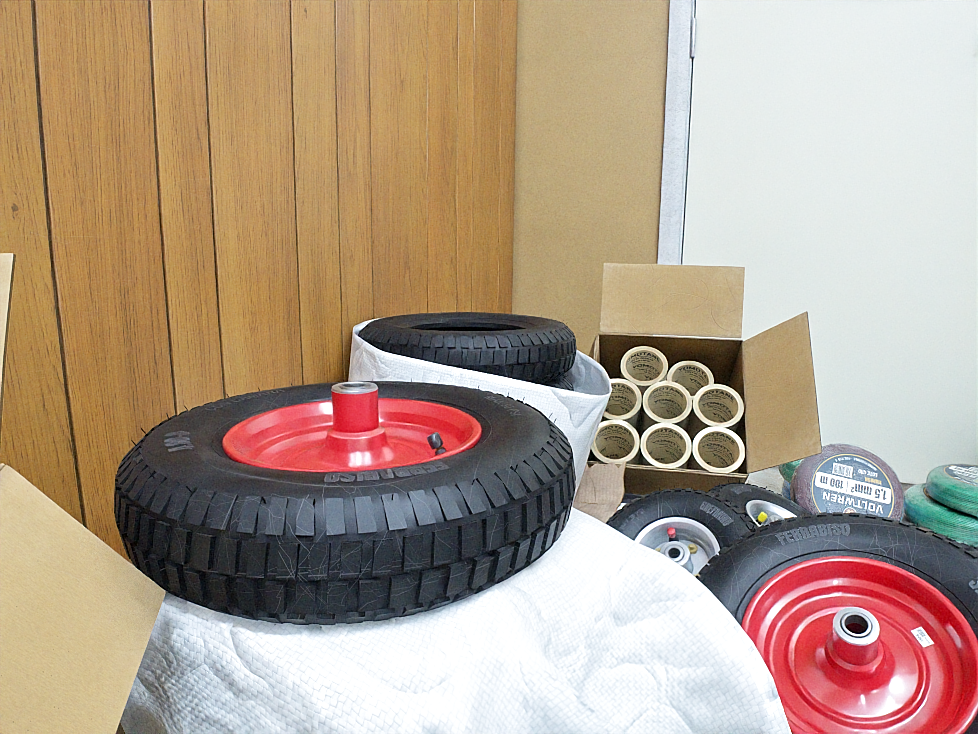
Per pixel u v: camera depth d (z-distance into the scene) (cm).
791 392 110.1
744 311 150.6
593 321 167.0
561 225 166.1
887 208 133.9
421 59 120.9
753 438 113.8
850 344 141.8
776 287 146.6
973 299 129.7
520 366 89.4
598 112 156.8
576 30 155.4
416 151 122.7
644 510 89.8
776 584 67.1
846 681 57.8
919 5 124.4
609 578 48.7
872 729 54.9
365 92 105.9
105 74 64.1
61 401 63.6
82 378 65.5
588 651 46.6
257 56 83.2
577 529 52.7
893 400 139.9
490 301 162.0
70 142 61.7
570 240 165.8
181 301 76.4
